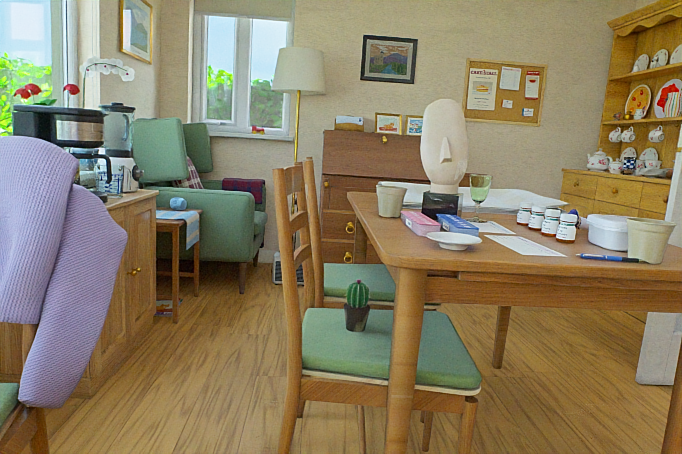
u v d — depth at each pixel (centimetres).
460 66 356.3
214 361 204.9
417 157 329.8
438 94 359.1
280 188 99.8
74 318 88.6
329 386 107.4
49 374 86.3
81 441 146.0
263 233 355.0
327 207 324.6
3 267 86.6
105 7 252.2
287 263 102.3
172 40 343.2
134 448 144.6
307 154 362.0
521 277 93.2
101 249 93.3
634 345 253.4
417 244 101.9
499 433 165.6
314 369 110.5
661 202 257.1
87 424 154.7
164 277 318.6
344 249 329.8
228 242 284.7
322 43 348.7
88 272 90.7
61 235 87.7
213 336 230.4
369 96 356.9
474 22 351.3
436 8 348.3
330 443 154.1
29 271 82.2
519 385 201.3
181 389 180.5
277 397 179.7
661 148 315.9
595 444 162.2
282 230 101.2
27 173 83.2
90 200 93.9
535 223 130.7
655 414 184.1
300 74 311.5
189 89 353.4
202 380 188.3
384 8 346.6
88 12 245.1
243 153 359.6
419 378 105.9
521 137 367.8
